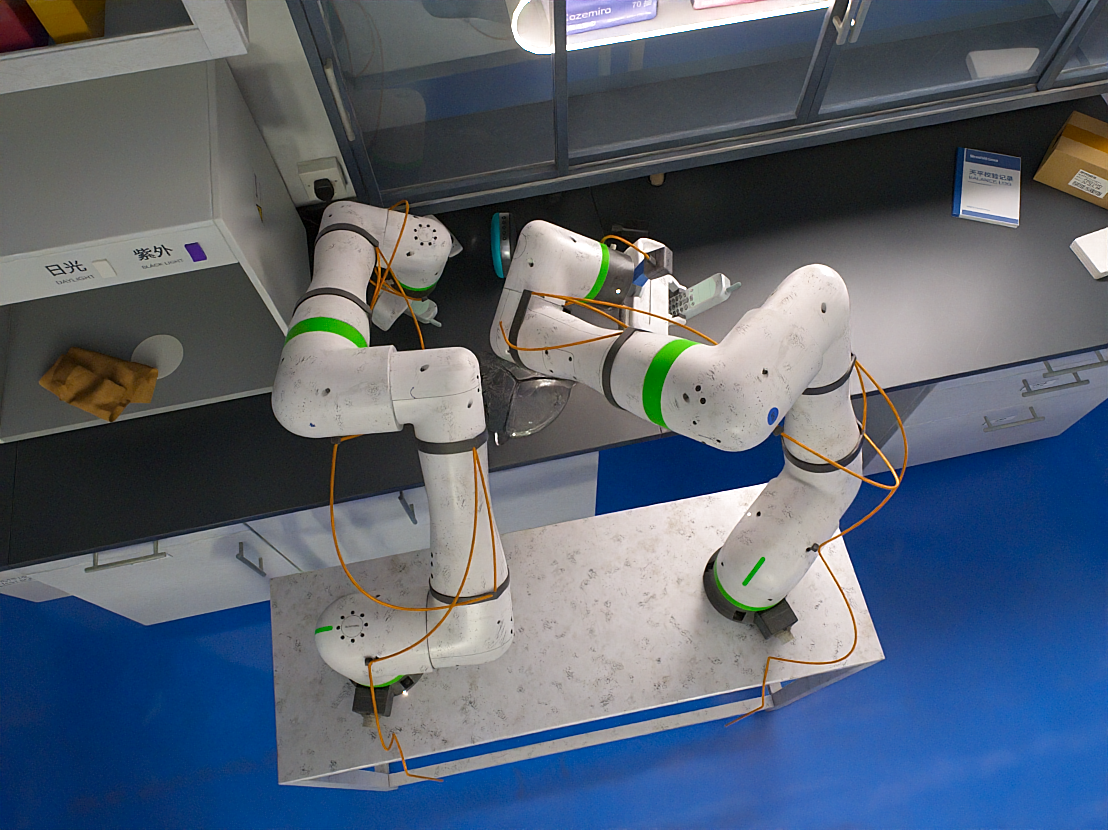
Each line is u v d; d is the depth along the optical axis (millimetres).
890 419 2141
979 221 1904
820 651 1467
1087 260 1832
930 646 2324
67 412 1712
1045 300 1809
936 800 2157
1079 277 1832
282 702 1451
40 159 1321
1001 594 2382
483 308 1833
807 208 1931
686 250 1888
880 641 2333
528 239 1291
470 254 1897
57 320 1809
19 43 1132
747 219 1921
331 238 1366
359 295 1292
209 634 2385
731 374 1000
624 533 1569
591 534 1569
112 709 2302
